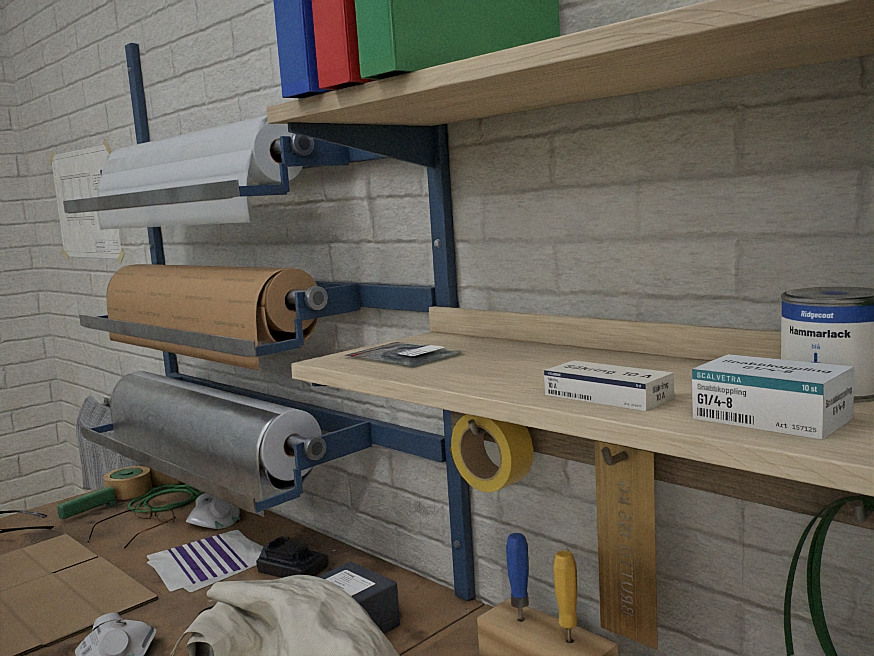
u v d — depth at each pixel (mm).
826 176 823
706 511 986
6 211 2511
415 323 1320
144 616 1329
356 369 996
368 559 1488
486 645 1120
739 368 678
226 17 1577
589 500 1116
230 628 1094
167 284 1529
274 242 1584
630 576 1086
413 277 1305
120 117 1993
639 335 975
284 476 1347
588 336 1031
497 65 731
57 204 2399
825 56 747
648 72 776
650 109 953
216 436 1410
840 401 641
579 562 1148
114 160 1664
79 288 2381
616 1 962
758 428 654
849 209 812
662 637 1065
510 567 1092
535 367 941
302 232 1509
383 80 844
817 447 600
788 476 596
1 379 2536
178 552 1568
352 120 1038
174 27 1729
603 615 1030
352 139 1082
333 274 1460
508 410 792
